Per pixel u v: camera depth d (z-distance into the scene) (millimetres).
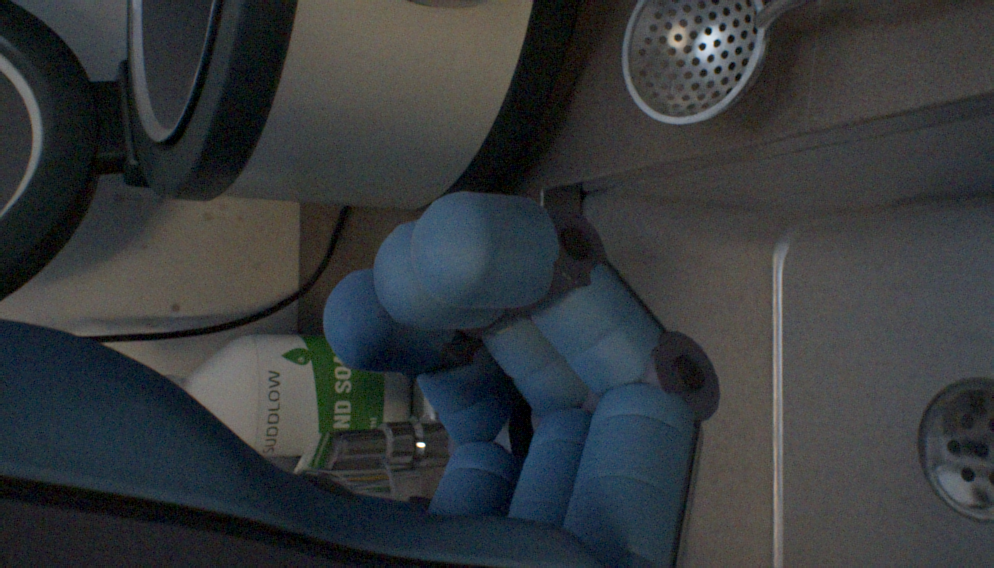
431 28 513
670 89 477
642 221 633
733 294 673
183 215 933
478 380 150
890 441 605
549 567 94
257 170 550
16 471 63
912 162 480
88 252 890
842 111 411
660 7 473
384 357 140
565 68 589
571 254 128
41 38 713
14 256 611
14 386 67
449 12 514
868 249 624
